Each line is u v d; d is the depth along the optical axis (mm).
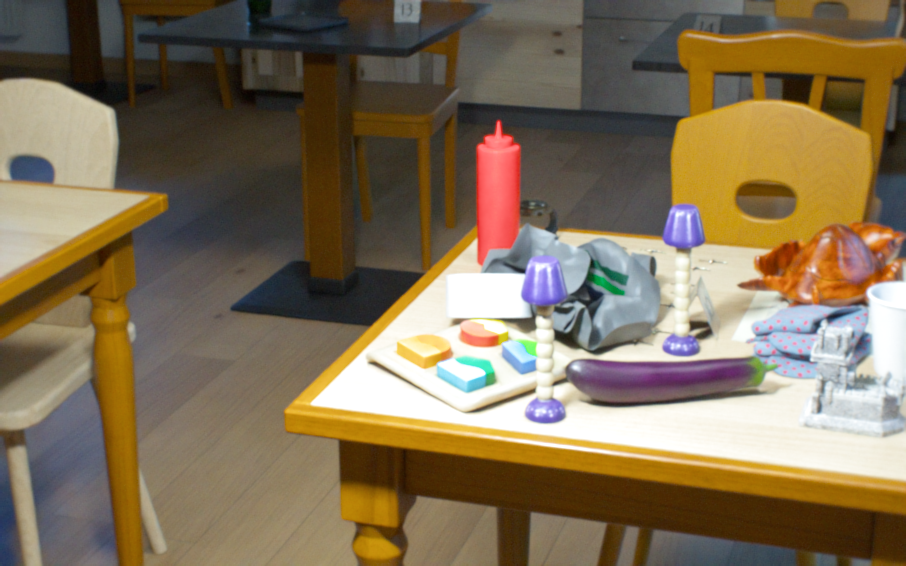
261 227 4702
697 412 1535
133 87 6306
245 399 3441
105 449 2390
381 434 1520
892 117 5446
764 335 1677
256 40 3570
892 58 2818
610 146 5663
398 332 1751
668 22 5582
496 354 1647
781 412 1534
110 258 2260
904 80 3151
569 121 5890
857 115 4112
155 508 2942
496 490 1574
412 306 1834
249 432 3272
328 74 3869
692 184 2440
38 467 3114
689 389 1543
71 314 2598
